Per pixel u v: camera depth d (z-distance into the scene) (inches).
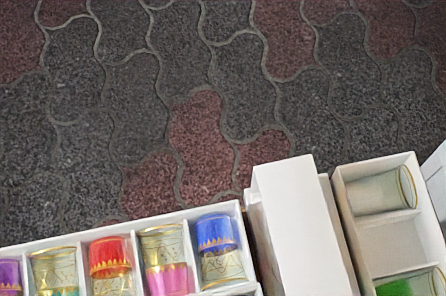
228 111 47.02
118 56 48.75
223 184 44.84
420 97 47.61
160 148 45.95
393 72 48.44
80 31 49.56
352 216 23.50
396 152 45.87
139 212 44.04
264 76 48.21
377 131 46.48
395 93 47.75
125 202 44.31
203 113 46.97
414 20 50.19
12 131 46.28
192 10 50.37
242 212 25.83
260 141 46.16
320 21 50.08
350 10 50.51
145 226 24.10
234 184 44.94
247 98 47.45
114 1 50.65
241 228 23.39
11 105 47.08
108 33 49.52
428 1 50.92
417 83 48.06
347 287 20.34
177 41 49.31
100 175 45.04
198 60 48.68
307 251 20.77
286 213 21.26
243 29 49.79
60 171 45.19
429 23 50.11
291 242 20.88
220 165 45.39
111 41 49.25
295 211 21.29
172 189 44.74
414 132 46.51
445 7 50.71
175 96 47.54
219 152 45.78
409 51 49.14
